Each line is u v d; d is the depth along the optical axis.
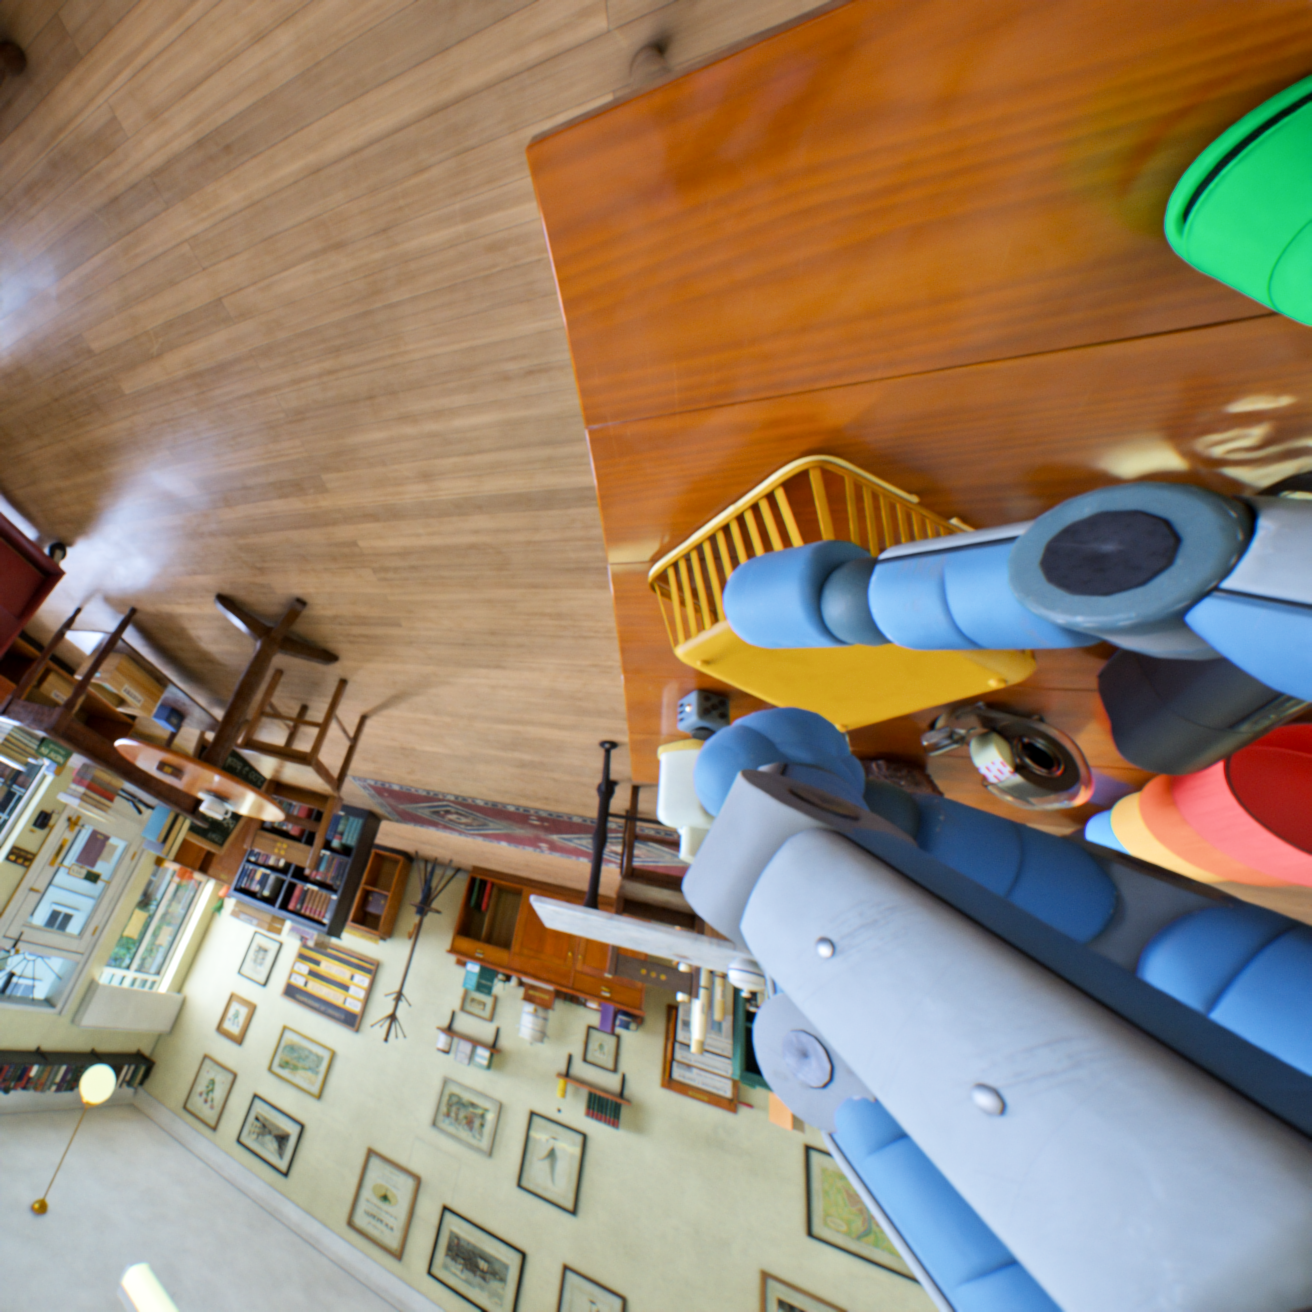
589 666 1.676
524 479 1.179
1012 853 0.074
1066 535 0.060
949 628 0.075
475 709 2.206
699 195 0.188
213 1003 5.481
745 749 0.099
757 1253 2.853
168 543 1.956
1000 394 0.198
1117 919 0.066
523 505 1.243
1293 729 0.252
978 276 0.173
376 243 0.866
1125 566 0.054
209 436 1.417
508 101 0.646
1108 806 0.372
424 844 4.845
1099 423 0.191
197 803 2.956
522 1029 4.073
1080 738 0.329
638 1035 3.868
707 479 0.288
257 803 1.732
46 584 2.213
